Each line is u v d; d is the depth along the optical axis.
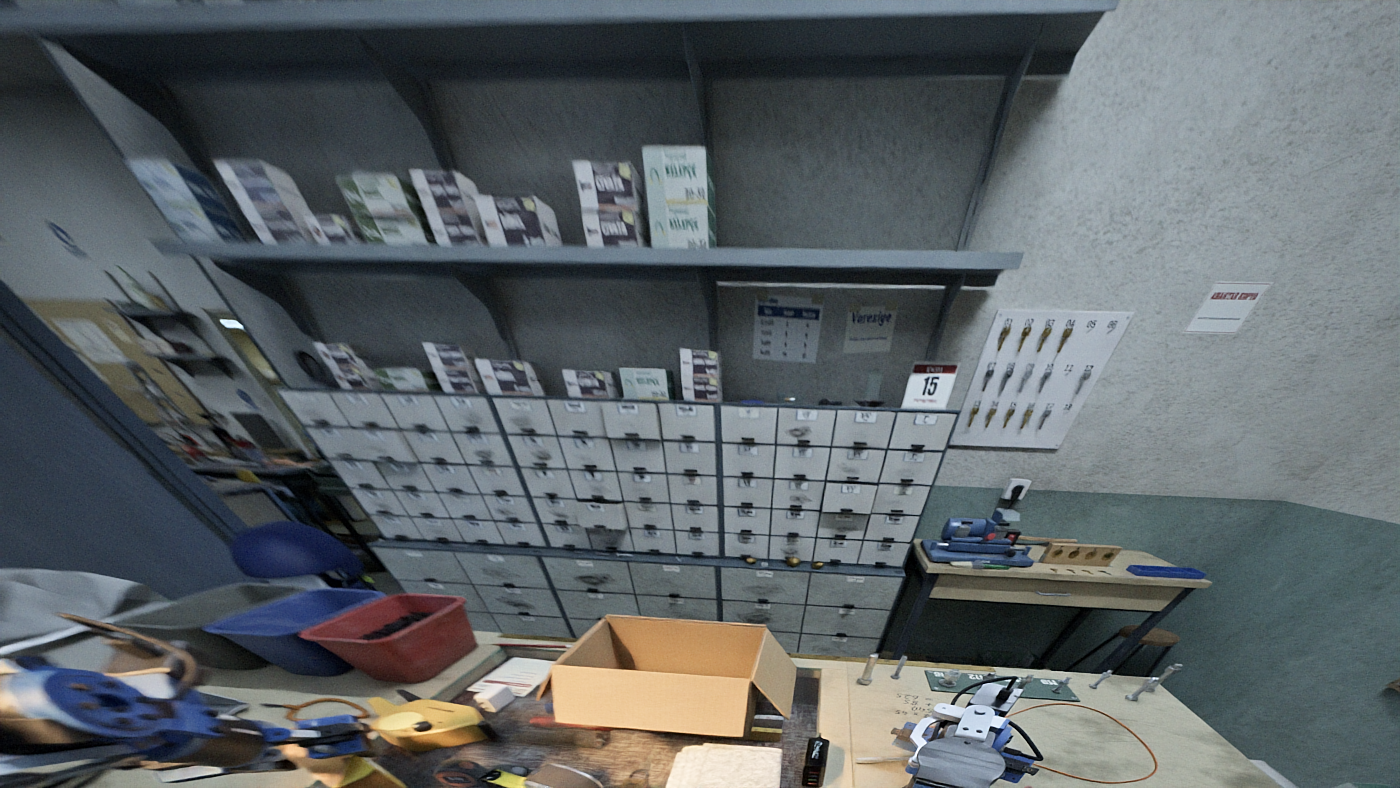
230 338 3.722
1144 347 1.208
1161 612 1.493
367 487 1.617
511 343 1.328
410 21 0.803
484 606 1.950
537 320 1.290
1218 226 1.023
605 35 0.847
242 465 3.023
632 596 1.817
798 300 1.198
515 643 0.812
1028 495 1.560
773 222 1.086
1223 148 0.936
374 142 1.044
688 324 1.263
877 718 0.647
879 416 1.270
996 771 0.303
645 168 0.943
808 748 0.507
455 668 0.731
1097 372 1.255
